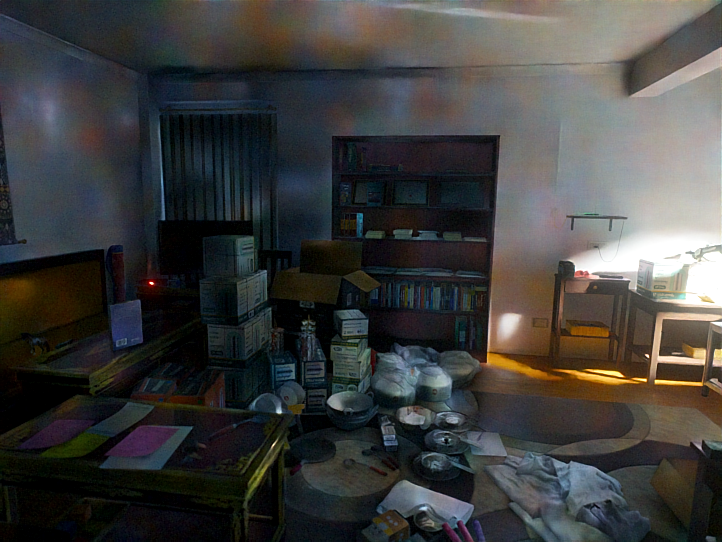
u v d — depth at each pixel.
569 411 3.406
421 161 4.532
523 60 4.084
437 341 4.737
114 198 4.515
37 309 3.553
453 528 2.175
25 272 3.472
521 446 2.910
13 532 1.526
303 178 4.762
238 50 3.933
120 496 1.645
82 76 4.052
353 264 4.349
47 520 2.195
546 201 4.426
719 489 1.774
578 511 2.291
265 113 4.771
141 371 3.713
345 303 4.036
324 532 2.135
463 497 2.402
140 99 4.795
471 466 2.683
